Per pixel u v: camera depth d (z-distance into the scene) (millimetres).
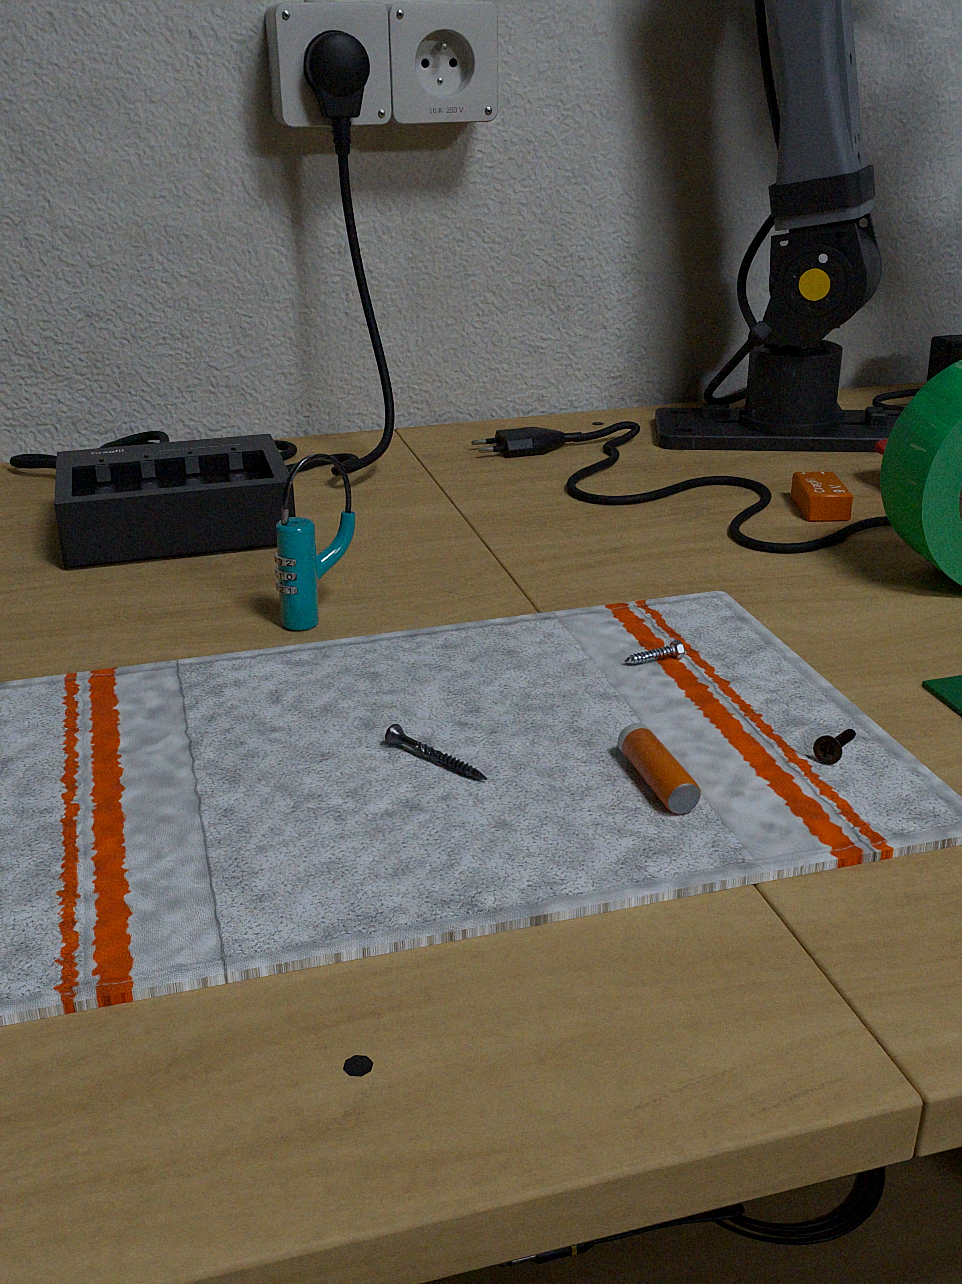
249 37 838
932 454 629
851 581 690
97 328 887
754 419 912
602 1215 340
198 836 470
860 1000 394
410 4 812
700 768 510
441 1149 343
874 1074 366
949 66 976
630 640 617
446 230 925
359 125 835
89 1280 308
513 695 567
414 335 950
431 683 578
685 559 721
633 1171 337
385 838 468
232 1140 347
